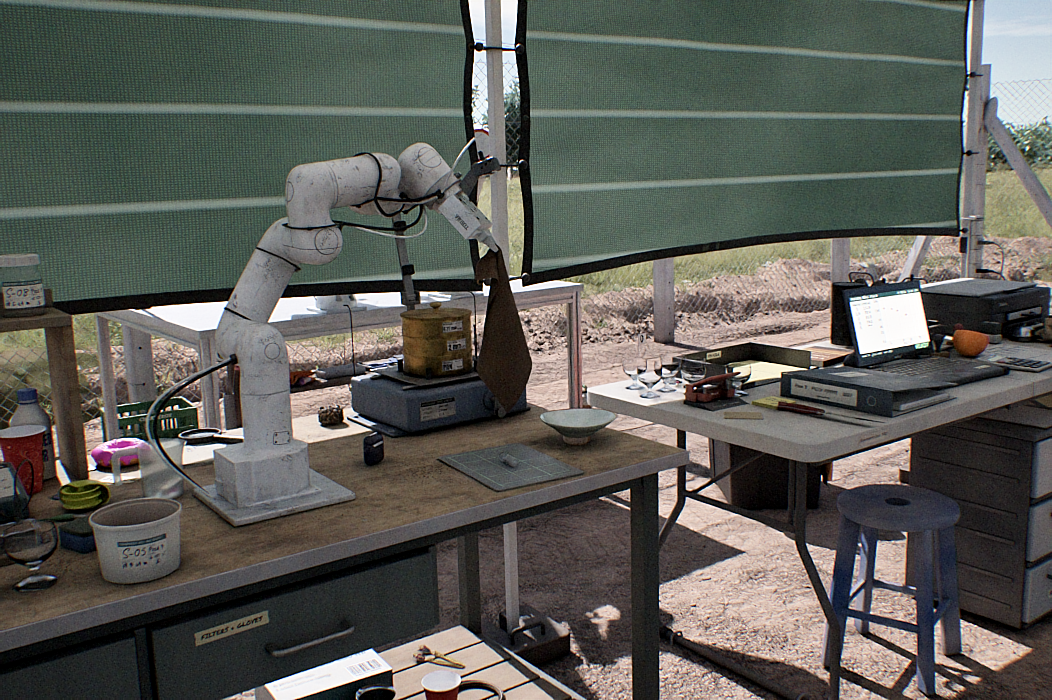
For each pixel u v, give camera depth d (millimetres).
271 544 1463
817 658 2711
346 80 2279
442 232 2486
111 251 2012
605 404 2630
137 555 1325
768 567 3328
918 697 2501
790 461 2589
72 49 1924
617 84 2729
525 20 2556
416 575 1585
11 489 1598
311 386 5191
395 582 1563
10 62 1858
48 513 1629
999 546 2816
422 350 2111
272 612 1445
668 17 2811
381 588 1549
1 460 4710
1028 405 3011
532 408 2245
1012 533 2781
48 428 1808
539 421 2128
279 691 1980
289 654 1470
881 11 3389
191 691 1387
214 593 1407
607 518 3835
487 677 2242
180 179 2071
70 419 1800
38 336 8436
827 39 3239
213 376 3236
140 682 1359
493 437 2012
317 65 2227
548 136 2637
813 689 2553
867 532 2759
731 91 2997
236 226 2154
